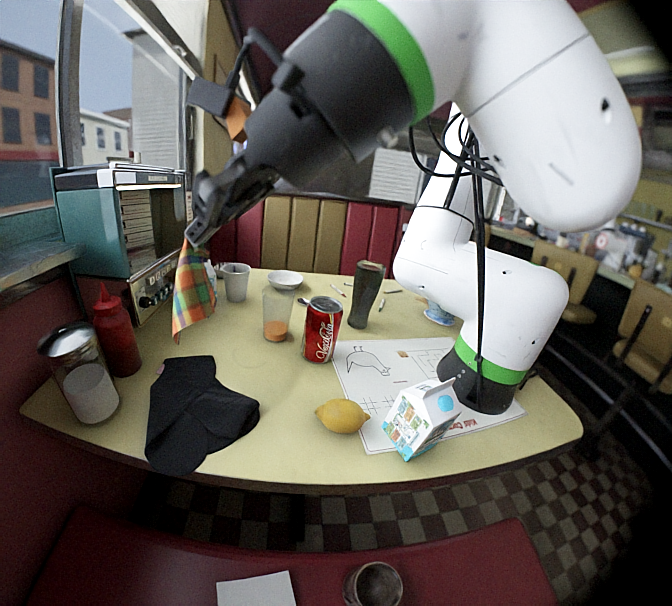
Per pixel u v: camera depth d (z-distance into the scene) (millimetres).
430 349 461
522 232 1807
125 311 339
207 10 751
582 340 1001
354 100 113
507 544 239
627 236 1207
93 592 192
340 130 126
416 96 109
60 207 313
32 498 246
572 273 804
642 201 1007
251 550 317
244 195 189
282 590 234
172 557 283
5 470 214
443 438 267
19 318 279
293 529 601
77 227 325
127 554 270
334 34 99
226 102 160
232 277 580
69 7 268
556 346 1212
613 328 775
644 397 470
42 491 271
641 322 414
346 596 217
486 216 3237
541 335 233
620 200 61
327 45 102
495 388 284
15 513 204
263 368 402
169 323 509
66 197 305
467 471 217
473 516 564
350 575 244
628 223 1155
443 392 236
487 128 111
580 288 759
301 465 246
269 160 153
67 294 380
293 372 396
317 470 240
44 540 236
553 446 210
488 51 78
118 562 252
